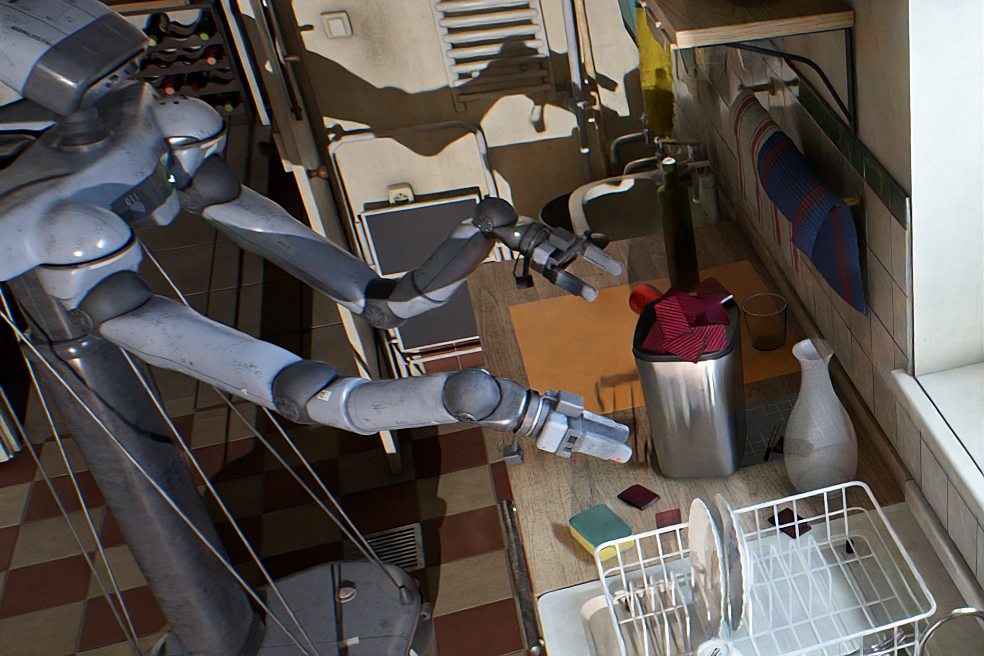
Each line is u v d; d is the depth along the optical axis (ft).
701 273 8.873
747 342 8.138
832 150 6.758
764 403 7.571
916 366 6.365
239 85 18.133
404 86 11.464
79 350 6.972
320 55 11.058
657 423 6.740
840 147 6.600
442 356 12.785
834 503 6.827
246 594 9.188
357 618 8.988
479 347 12.906
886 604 6.273
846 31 6.073
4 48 5.911
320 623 8.945
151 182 6.685
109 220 6.110
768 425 7.389
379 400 5.905
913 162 5.706
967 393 6.271
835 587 6.370
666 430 6.757
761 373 7.848
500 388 5.838
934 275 6.097
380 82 11.367
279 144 9.823
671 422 6.721
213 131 7.236
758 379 7.794
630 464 7.096
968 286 6.212
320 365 6.166
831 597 6.298
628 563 6.428
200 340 6.159
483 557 10.850
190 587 8.052
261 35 9.311
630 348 8.073
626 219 10.532
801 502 6.832
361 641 8.805
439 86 11.582
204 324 6.226
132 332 6.183
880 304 6.577
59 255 5.974
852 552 6.565
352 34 10.986
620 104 12.326
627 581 6.323
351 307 7.776
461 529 11.147
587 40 11.498
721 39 5.783
